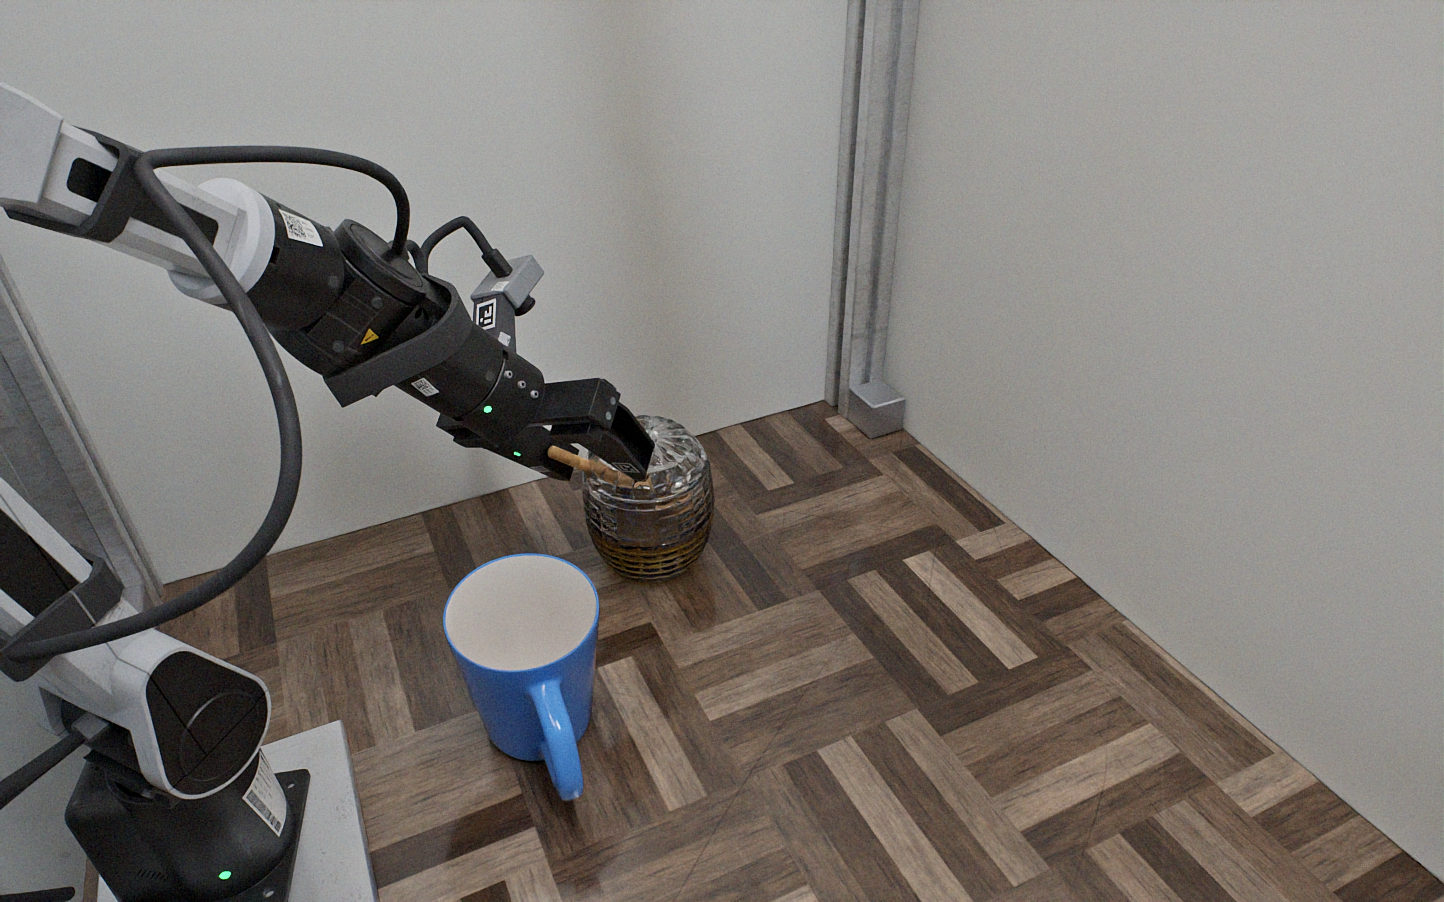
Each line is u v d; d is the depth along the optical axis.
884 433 0.881
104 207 0.357
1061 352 0.672
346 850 0.532
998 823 0.551
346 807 0.555
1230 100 0.505
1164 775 0.575
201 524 0.725
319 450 0.734
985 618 0.687
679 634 0.681
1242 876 0.521
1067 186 0.625
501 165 0.678
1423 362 0.452
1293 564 0.546
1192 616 0.626
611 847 0.544
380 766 0.594
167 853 0.479
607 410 0.573
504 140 0.670
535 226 0.714
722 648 0.669
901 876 0.526
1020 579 0.720
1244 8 0.485
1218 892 0.514
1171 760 0.584
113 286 0.612
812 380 0.916
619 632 0.684
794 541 0.762
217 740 0.445
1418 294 0.446
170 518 0.711
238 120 0.593
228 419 0.691
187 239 0.339
